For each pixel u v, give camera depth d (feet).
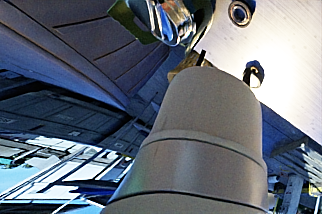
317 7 0.546
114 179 25.932
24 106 12.680
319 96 0.894
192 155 0.191
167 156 0.178
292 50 0.717
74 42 2.262
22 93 13.252
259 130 0.372
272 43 0.712
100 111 14.198
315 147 8.002
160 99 9.243
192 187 0.173
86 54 2.415
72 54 2.276
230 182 0.209
